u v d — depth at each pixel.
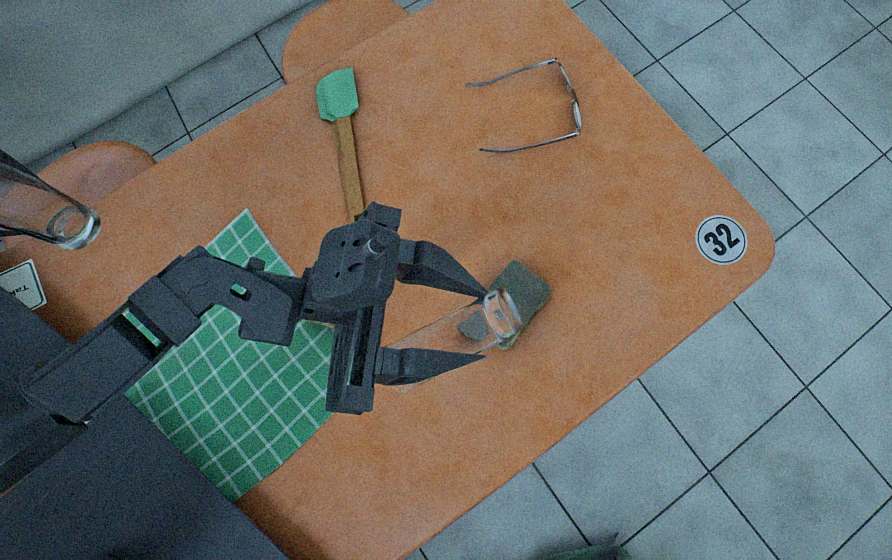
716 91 1.864
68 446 0.725
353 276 0.384
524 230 0.894
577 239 0.889
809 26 1.965
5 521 0.702
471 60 1.011
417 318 0.841
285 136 0.951
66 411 0.353
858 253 1.663
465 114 0.970
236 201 0.907
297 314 0.449
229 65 1.884
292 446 0.770
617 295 0.857
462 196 0.914
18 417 0.368
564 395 0.804
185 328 0.402
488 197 0.914
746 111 1.837
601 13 1.977
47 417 0.369
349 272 0.388
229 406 0.788
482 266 0.872
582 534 1.385
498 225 0.896
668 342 0.832
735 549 1.374
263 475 0.755
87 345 0.360
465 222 0.898
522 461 0.771
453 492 0.755
